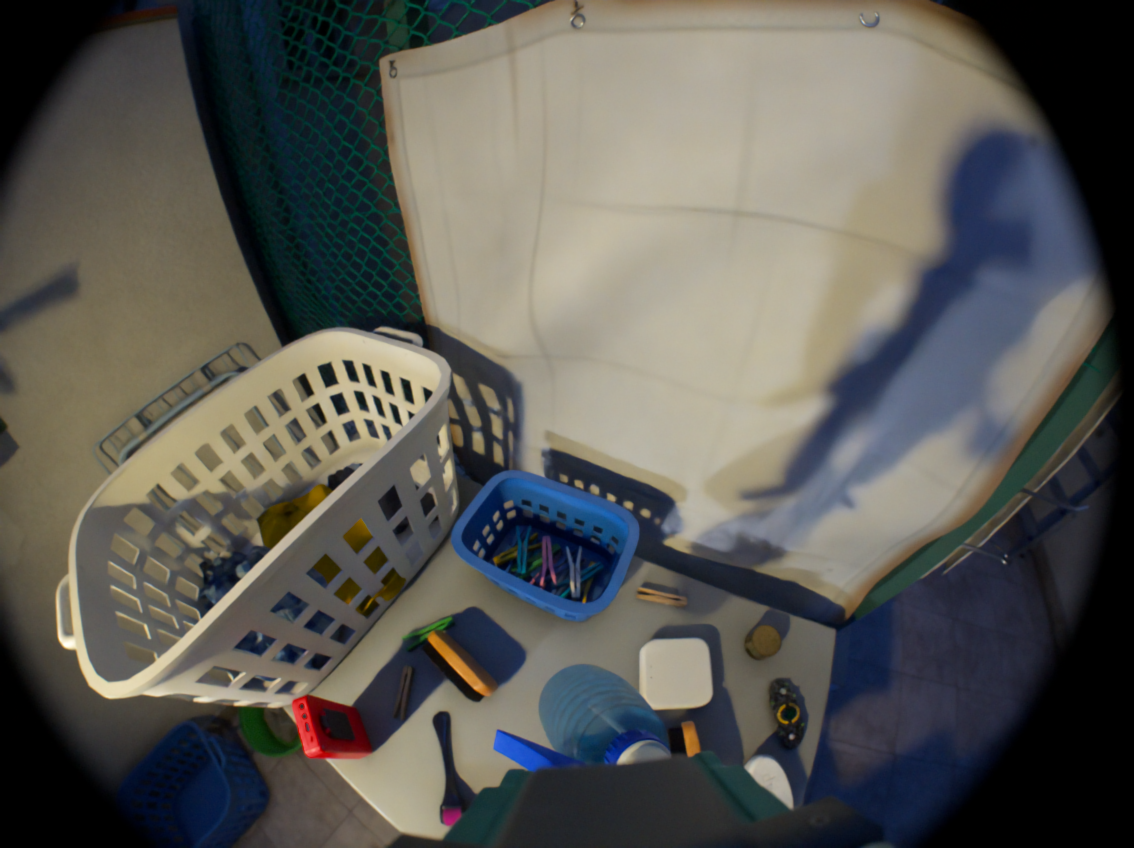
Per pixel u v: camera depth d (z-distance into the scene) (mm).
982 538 308
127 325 512
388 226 2085
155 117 395
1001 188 113
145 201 460
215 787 630
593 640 415
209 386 700
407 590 481
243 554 505
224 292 705
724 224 260
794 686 321
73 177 303
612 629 424
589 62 248
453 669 361
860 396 275
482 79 305
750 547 471
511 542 523
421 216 460
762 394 335
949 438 232
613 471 540
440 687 374
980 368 187
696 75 201
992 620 780
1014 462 200
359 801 722
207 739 631
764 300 291
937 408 231
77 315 403
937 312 194
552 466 629
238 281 729
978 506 223
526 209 374
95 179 345
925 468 263
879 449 290
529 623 440
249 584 226
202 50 445
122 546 560
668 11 180
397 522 409
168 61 352
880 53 118
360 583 379
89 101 260
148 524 627
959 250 159
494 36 265
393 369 543
